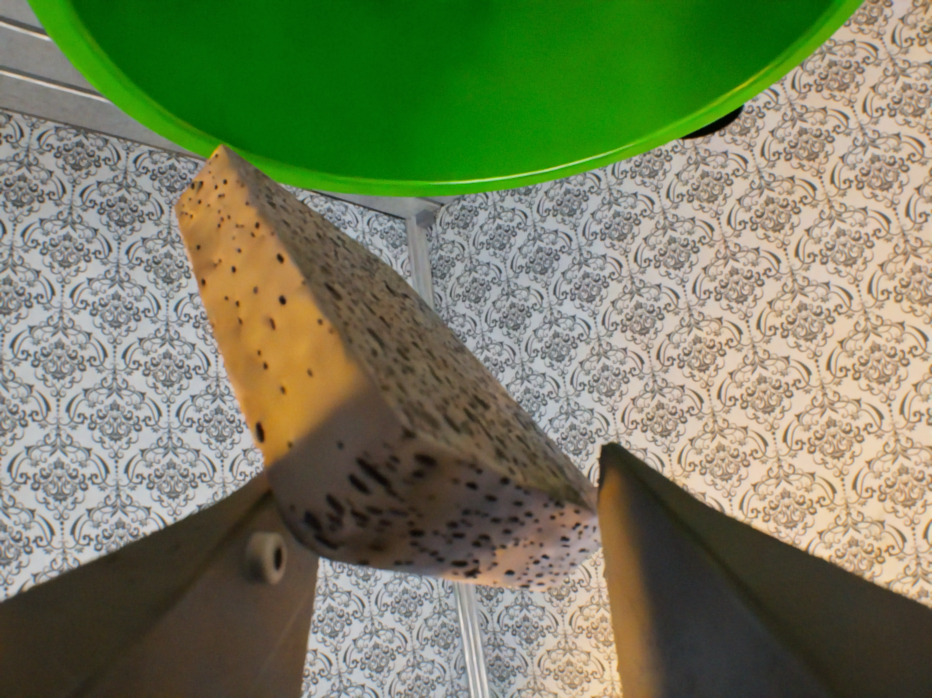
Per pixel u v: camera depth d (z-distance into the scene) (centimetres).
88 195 48.9
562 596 60.0
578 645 57.8
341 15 26.8
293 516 6.7
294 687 7.5
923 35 39.4
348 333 7.9
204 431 52.0
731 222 51.5
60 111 46.3
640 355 56.9
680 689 5.8
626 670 7.7
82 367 45.1
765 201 49.3
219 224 11.4
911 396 39.5
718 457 50.4
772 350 48.0
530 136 27.1
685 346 53.7
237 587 6.0
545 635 60.8
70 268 46.2
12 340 41.0
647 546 7.2
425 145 27.0
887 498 39.9
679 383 53.8
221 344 9.3
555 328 64.2
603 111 26.1
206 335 54.8
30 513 38.5
